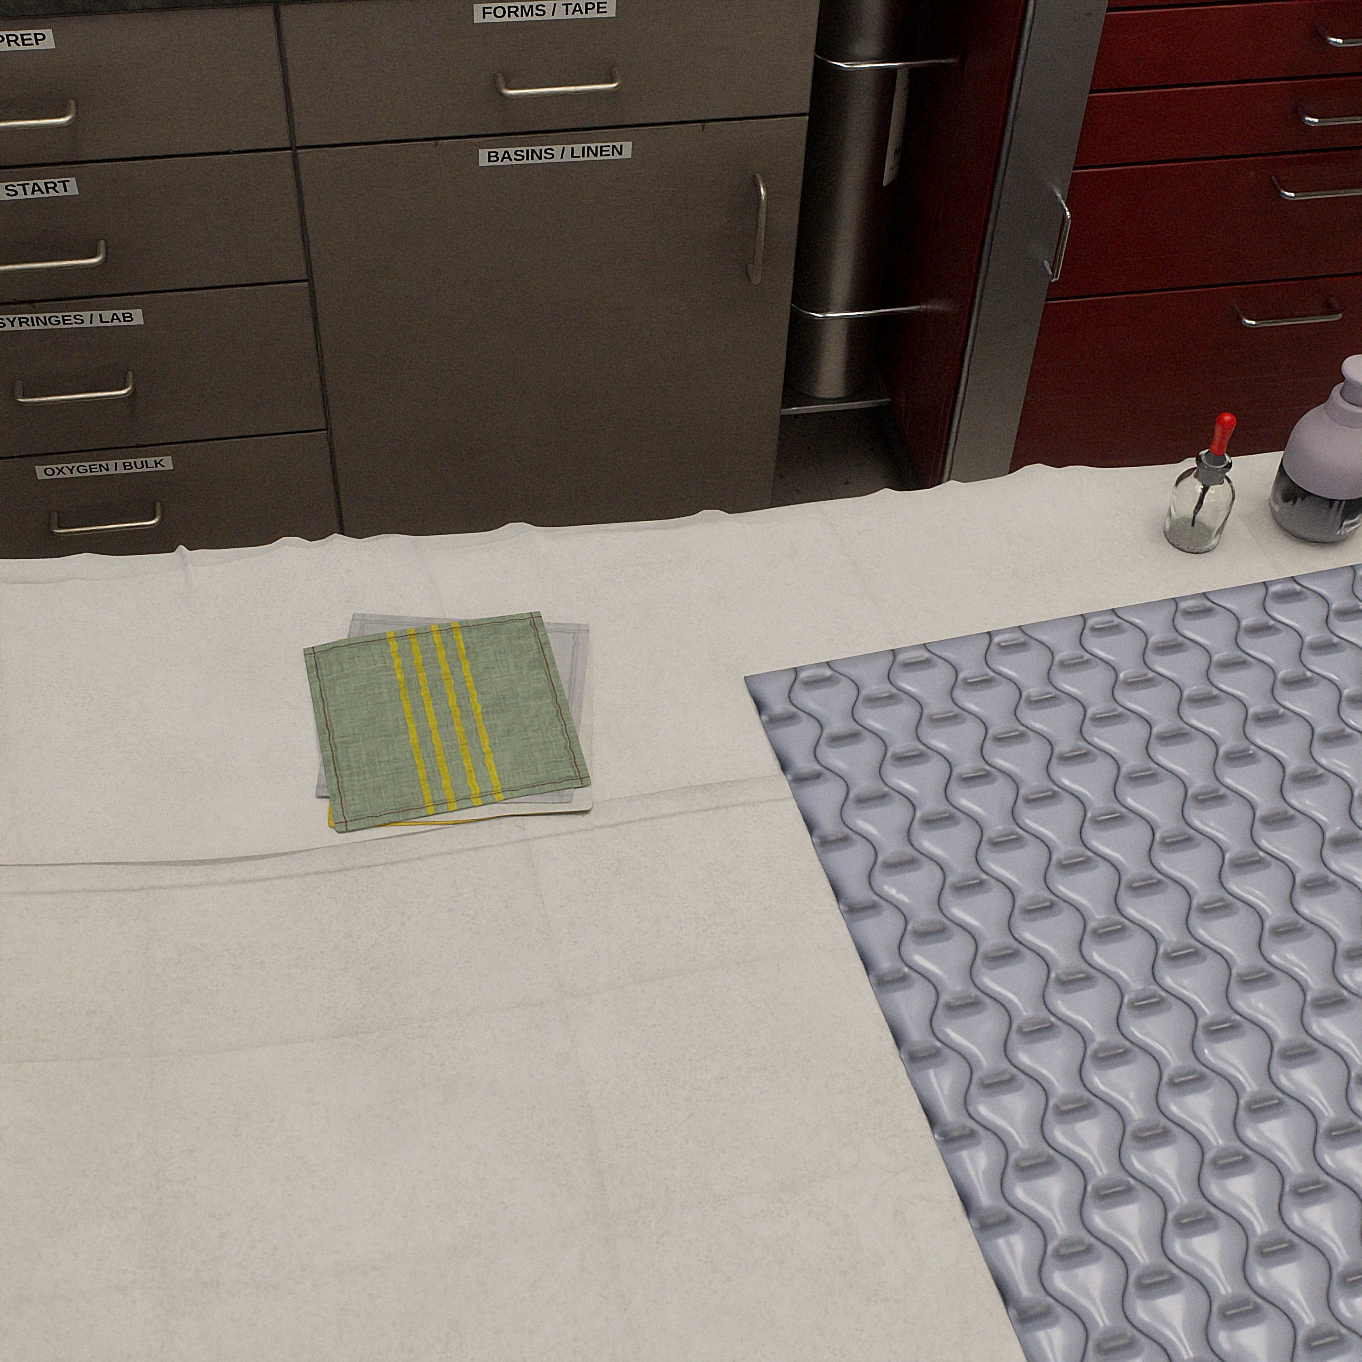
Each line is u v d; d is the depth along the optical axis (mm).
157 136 1689
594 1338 1038
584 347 1940
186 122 1684
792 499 2514
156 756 1301
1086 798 1306
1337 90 1945
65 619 1361
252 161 1723
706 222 1858
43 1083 1100
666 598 1428
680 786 1308
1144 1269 1080
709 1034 1171
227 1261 1043
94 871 1211
